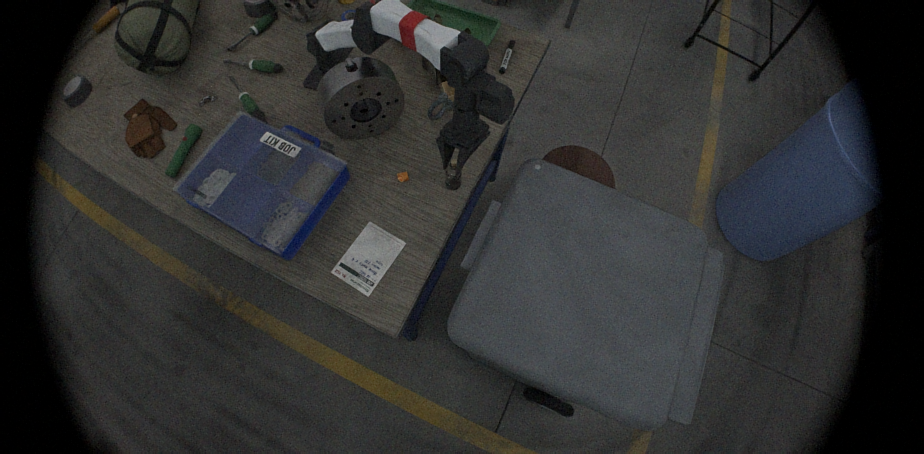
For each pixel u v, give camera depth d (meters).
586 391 0.682
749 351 1.559
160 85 1.035
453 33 0.664
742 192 1.636
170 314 1.549
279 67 1.033
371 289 0.819
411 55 1.091
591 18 2.351
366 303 0.808
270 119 0.989
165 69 1.009
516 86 1.056
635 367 0.689
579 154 1.394
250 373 1.474
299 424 1.409
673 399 0.691
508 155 1.913
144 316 1.539
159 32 0.913
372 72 0.810
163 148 0.945
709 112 2.082
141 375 1.442
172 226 1.709
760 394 1.486
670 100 2.102
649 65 2.205
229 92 1.025
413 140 0.974
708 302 0.767
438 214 0.895
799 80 2.257
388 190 0.916
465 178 0.935
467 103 0.729
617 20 2.357
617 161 1.921
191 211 0.879
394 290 0.821
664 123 2.032
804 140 1.282
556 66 2.165
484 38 1.122
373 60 0.835
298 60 1.075
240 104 1.008
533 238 0.784
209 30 1.127
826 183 1.205
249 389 1.450
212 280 1.617
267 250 0.847
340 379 1.481
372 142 0.968
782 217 1.444
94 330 1.499
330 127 0.880
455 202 0.909
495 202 0.855
